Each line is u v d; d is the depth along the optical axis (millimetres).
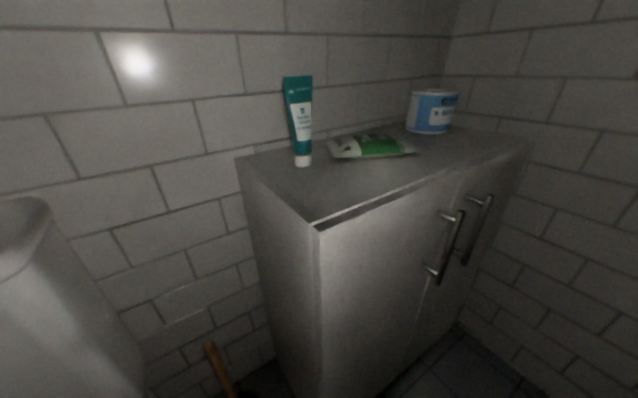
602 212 563
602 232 573
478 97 700
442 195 410
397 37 611
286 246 395
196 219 526
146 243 490
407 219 379
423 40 661
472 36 668
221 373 604
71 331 323
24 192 363
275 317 674
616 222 551
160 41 374
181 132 441
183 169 469
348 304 392
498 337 878
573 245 625
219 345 733
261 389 838
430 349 932
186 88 417
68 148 369
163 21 366
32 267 283
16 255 261
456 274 656
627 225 537
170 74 397
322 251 297
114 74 364
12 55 305
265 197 409
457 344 945
